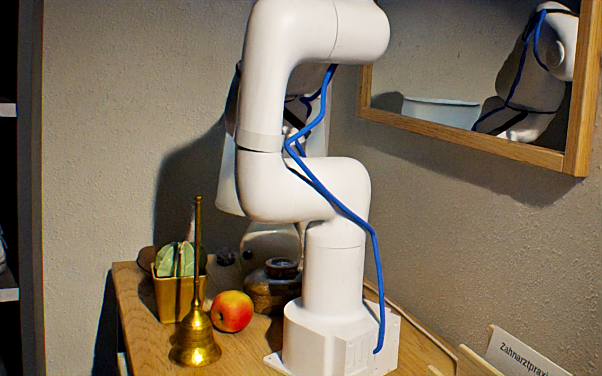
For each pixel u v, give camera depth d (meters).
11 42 1.003
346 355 0.727
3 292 0.805
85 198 1.121
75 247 1.123
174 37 1.162
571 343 0.708
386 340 0.790
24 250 0.814
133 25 1.121
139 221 1.178
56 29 1.055
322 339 0.733
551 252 0.740
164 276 0.884
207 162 1.230
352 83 1.251
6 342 1.044
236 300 0.865
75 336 1.144
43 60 1.051
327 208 0.743
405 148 1.056
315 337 0.740
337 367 0.735
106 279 1.160
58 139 1.083
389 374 0.800
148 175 1.174
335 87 1.329
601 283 0.670
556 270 0.732
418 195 1.017
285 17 0.659
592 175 0.683
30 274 0.822
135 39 1.126
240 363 0.793
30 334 0.831
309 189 0.721
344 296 0.773
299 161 0.693
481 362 0.667
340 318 0.773
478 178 0.871
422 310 1.004
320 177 0.734
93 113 1.107
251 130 0.675
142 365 0.762
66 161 1.095
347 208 0.747
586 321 0.688
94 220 1.134
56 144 1.082
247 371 0.775
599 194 0.674
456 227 0.918
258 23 0.661
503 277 0.820
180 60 1.174
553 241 0.737
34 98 0.848
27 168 0.802
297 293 0.956
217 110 1.226
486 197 0.854
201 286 0.896
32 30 0.782
